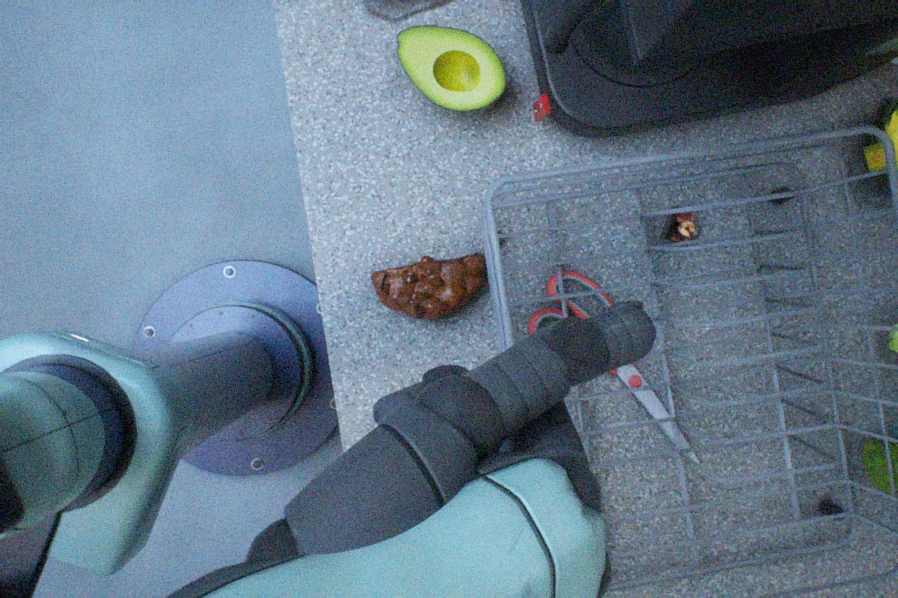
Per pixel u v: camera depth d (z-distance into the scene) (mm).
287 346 1311
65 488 557
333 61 559
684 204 578
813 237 585
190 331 1299
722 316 579
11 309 1413
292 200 1454
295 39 557
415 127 563
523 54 570
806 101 586
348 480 124
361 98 560
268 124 1452
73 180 1424
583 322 161
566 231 571
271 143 1452
